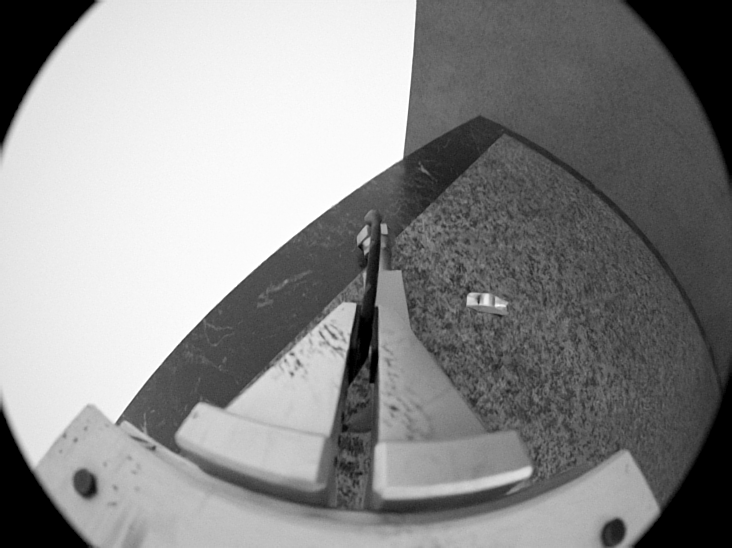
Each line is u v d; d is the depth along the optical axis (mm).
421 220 234
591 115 266
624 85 133
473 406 143
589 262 206
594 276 195
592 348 152
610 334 156
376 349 73
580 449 104
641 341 141
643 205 267
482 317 179
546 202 259
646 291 177
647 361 125
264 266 211
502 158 312
